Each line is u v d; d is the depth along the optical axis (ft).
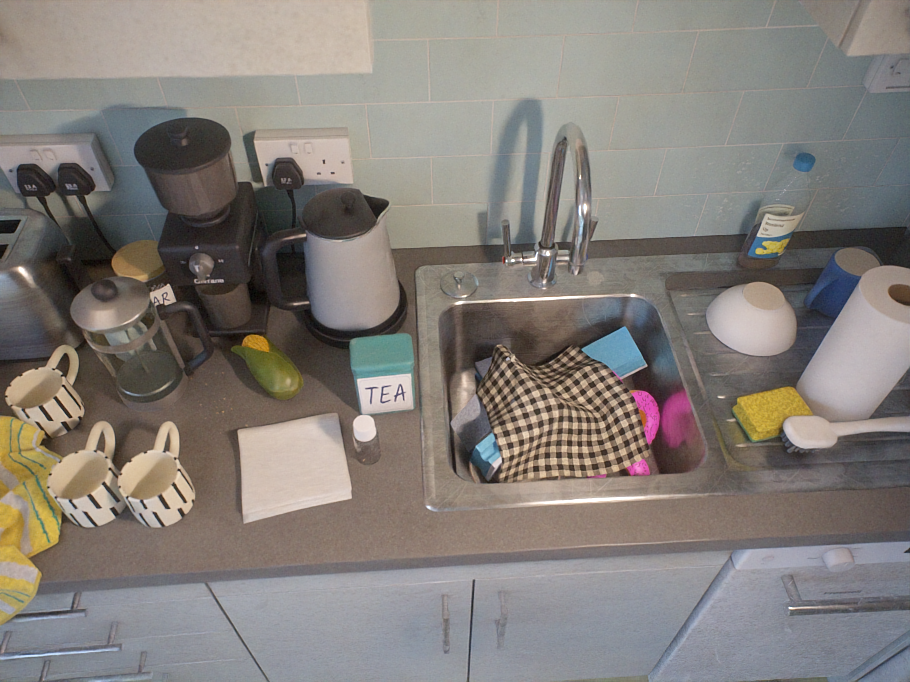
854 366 3.299
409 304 4.118
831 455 3.496
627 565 3.675
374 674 4.754
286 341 3.929
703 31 3.503
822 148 4.075
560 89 3.680
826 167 4.178
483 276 4.261
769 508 3.294
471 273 4.277
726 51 3.590
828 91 3.803
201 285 3.988
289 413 3.617
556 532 3.207
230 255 3.472
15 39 2.305
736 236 4.518
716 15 3.448
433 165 3.976
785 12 3.463
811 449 3.482
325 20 2.314
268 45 2.364
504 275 4.267
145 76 2.419
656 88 3.714
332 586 3.627
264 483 3.322
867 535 3.251
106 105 3.589
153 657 4.206
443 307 4.094
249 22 2.304
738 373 3.813
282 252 4.384
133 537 3.183
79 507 3.077
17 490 3.210
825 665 5.103
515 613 4.088
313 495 3.274
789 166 4.153
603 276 4.267
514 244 4.459
